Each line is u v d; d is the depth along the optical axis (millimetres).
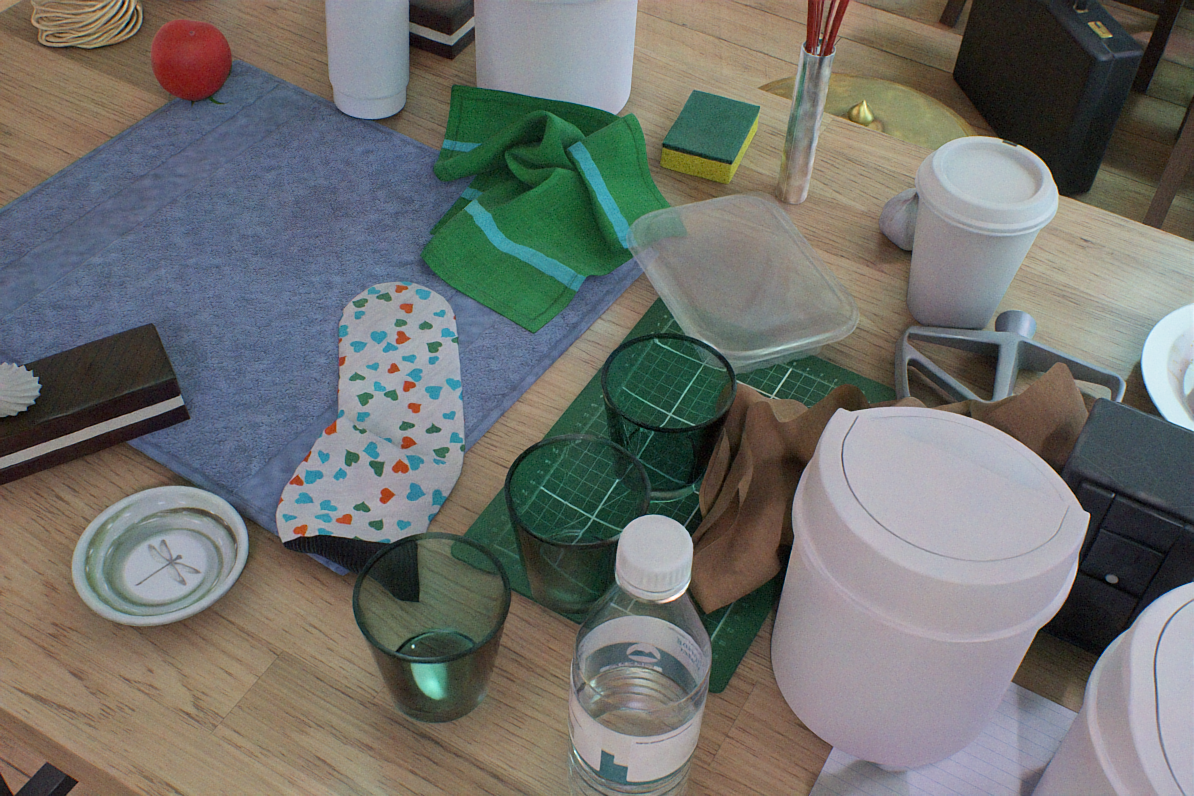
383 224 997
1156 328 935
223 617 765
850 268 992
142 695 729
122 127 1068
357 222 997
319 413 868
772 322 950
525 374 899
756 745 725
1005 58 2648
